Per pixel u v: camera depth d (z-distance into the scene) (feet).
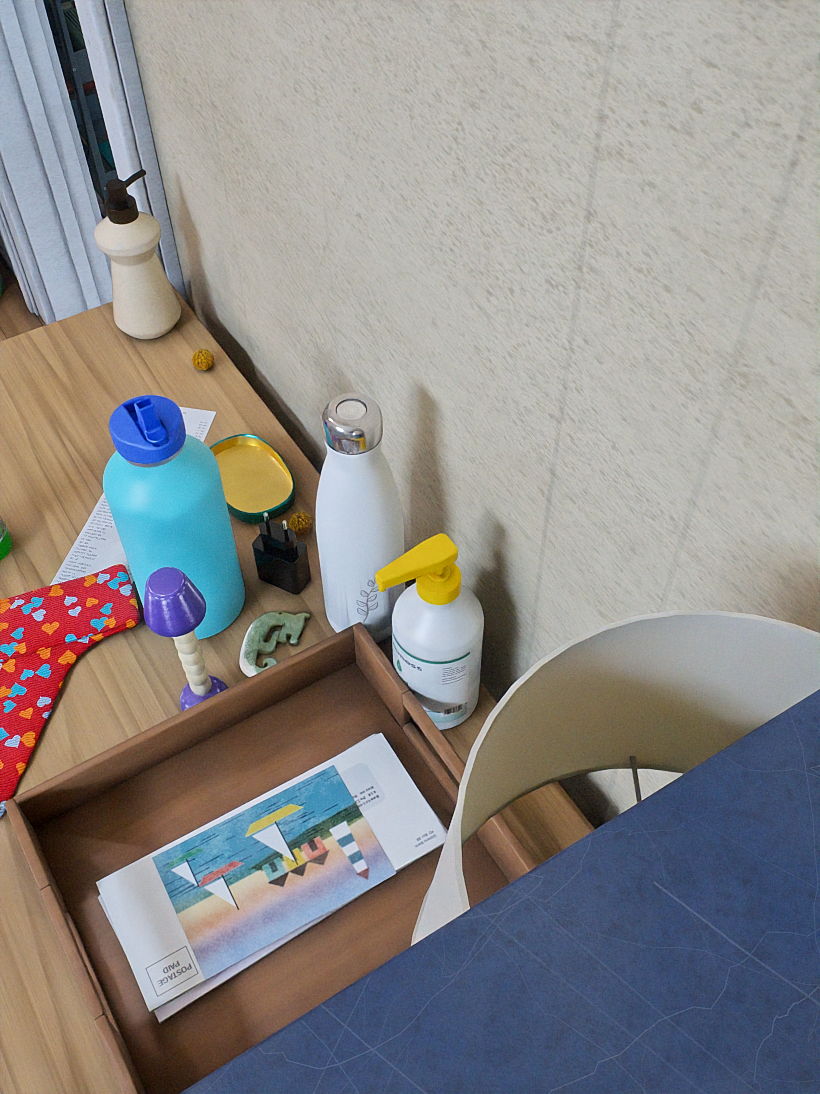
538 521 2.501
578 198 1.848
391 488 2.705
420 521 3.171
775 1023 0.824
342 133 2.531
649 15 1.528
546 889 0.890
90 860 2.712
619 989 0.840
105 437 3.664
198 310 4.343
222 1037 2.449
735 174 1.513
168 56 3.359
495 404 2.439
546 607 2.663
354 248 2.750
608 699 1.674
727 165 1.519
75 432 3.680
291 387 3.706
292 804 2.766
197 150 3.502
